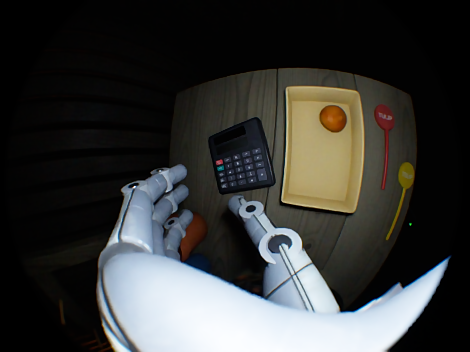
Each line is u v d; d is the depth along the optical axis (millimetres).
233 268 268
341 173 148
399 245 284
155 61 242
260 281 131
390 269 252
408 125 67
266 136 202
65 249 80
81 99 680
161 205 88
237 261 259
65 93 73
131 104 1375
